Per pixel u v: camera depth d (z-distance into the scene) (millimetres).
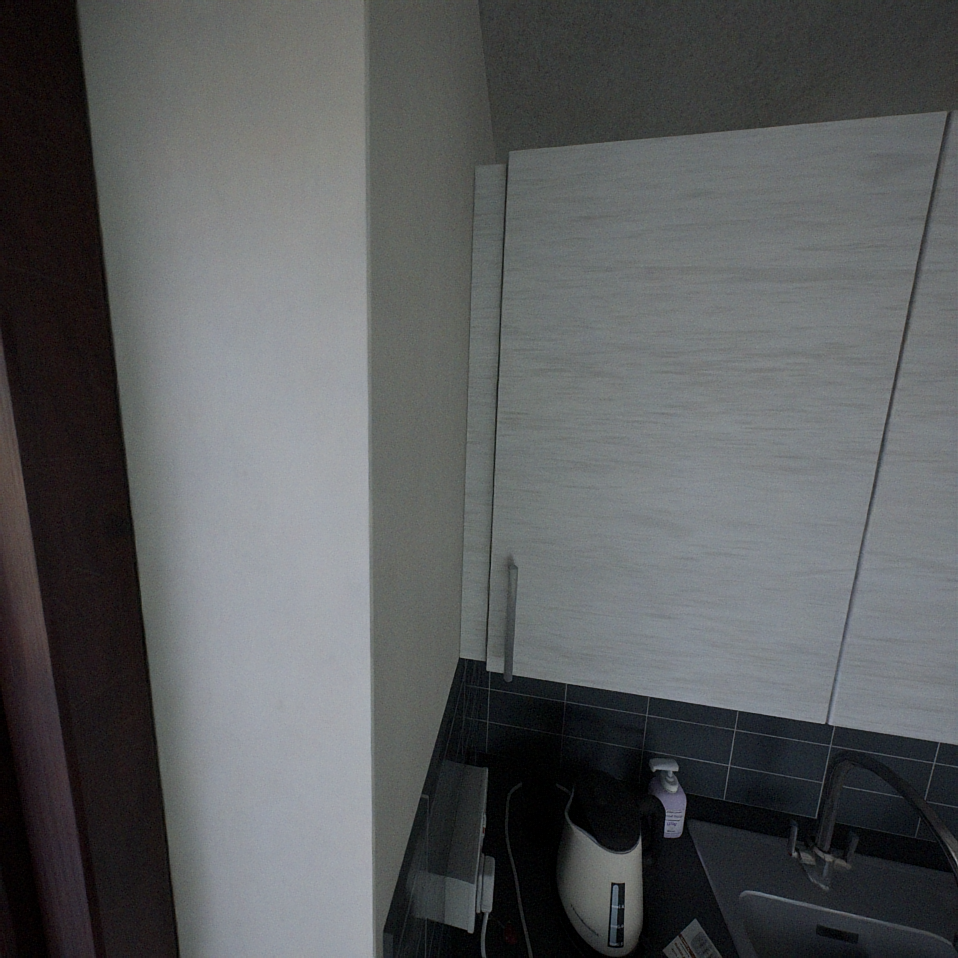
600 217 382
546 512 436
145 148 176
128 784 212
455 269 349
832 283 354
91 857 195
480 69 427
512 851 679
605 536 428
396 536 221
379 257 175
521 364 418
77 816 190
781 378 373
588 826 651
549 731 838
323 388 176
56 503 172
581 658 454
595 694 805
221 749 221
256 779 220
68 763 185
